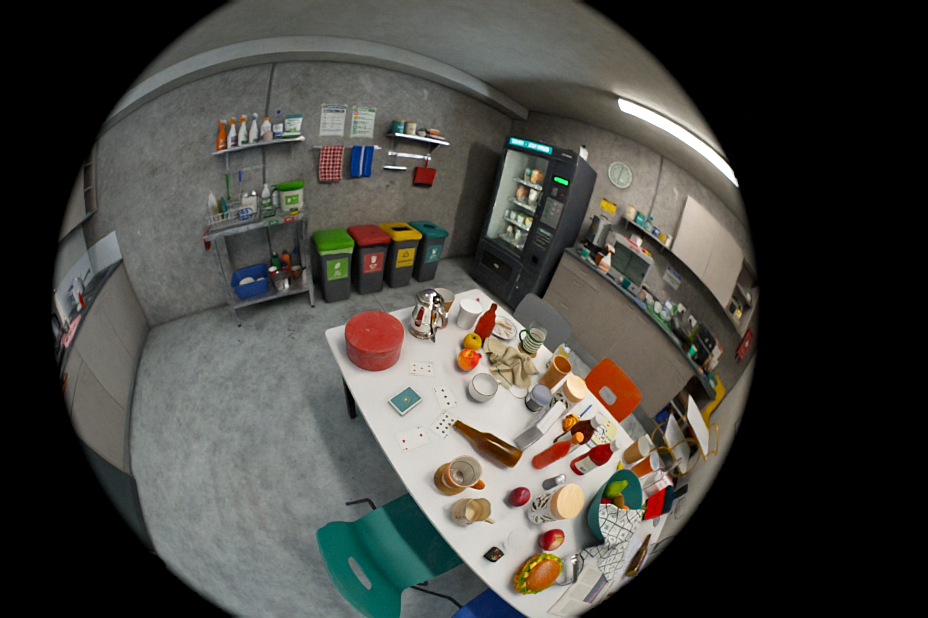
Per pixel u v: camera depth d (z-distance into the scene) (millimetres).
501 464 524
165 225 1074
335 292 2096
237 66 597
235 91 788
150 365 1068
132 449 444
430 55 1093
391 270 2324
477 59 1000
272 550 508
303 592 329
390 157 1939
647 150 877
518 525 359
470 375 788
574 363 1873
